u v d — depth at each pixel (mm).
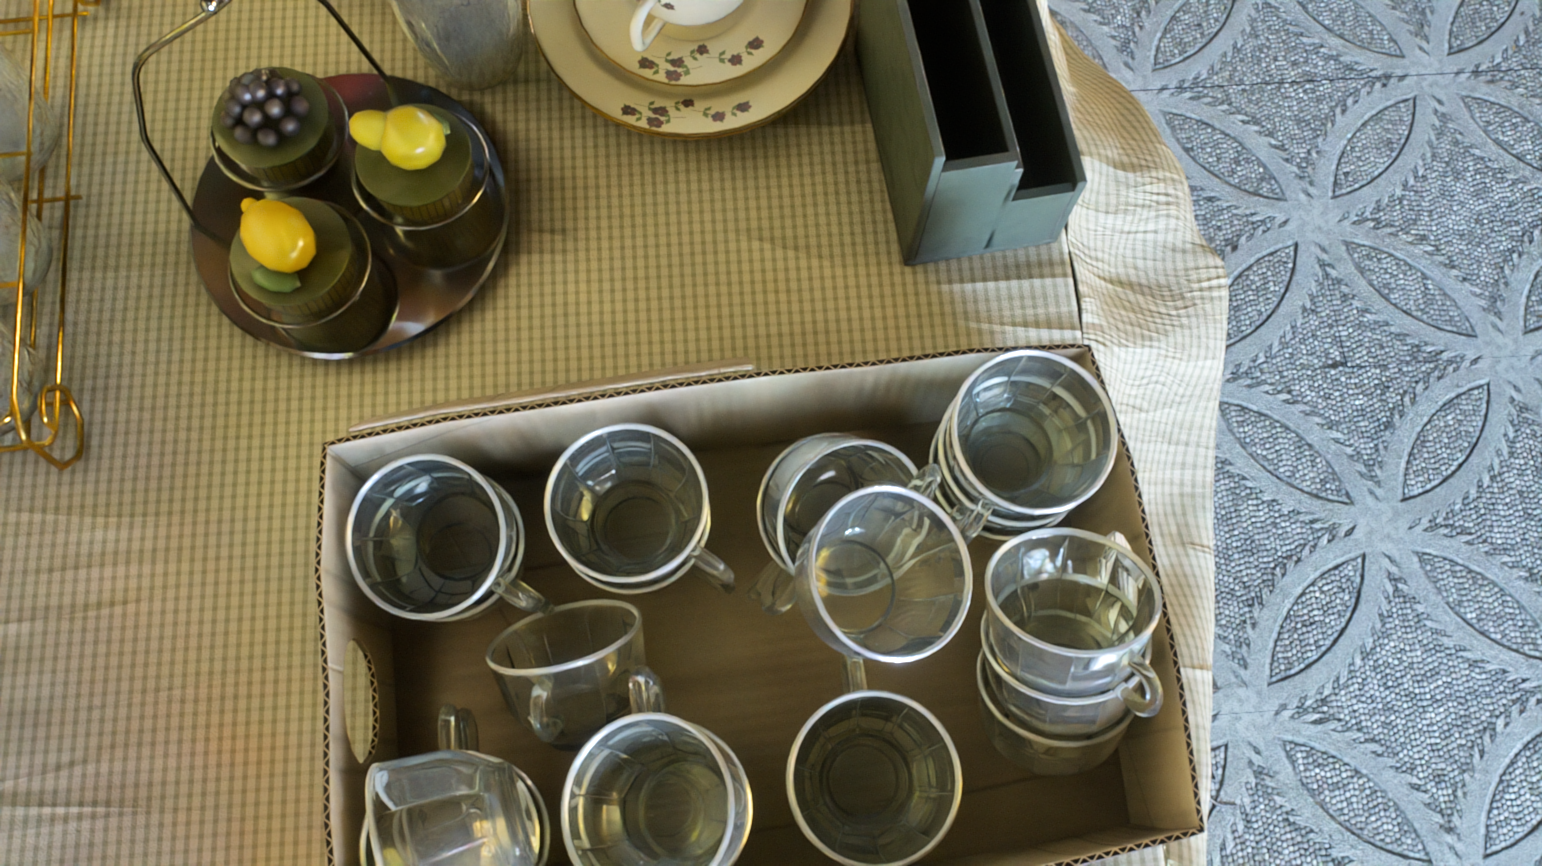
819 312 717
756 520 675
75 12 740
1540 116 1804
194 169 737
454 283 704
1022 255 731
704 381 590
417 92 741
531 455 649
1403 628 1576
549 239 728
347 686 649
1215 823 1501
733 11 753
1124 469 588
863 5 716
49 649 652
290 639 656
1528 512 1625
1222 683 1551
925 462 687
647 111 726
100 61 757
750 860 623
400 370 702
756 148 749
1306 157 1776
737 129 730
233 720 643
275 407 694
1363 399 1668
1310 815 1506
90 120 745
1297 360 1683
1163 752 577
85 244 721
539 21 742
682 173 742
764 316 716
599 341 709
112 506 675
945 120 749
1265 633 1571
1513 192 1766
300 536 672
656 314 715
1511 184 1769
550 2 748
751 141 750
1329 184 1764
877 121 733
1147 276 780
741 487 680
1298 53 1828
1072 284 727
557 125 750
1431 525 1617
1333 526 1614
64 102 748
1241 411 1659
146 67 757
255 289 654
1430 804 1512
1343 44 1834
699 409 623
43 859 621
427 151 654
